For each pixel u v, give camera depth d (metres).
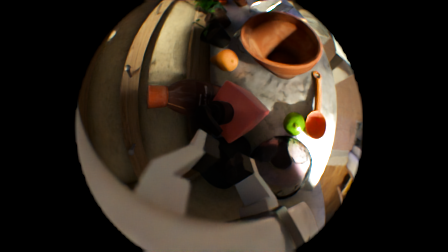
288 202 0.171
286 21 0.050
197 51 0.259
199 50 0.265
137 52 0.107
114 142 0.118
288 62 0.144
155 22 0.094
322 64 0.081
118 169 0.117
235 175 0.053
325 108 0.109
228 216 0.178
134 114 0.145
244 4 0.117
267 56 0.162
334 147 0.410
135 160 0.146
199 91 0.176
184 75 0.276
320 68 0.091
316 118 0.127
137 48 0.101
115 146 0.119
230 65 0.211
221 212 0.194
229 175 0.056
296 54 0.112
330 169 0.414
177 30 0.192
